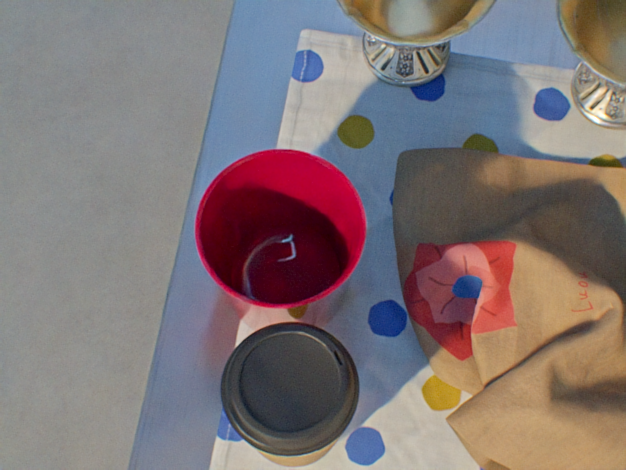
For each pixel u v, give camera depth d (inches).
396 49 31.24
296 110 33.14
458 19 31.76
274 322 29.24
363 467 30.35
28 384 67.41
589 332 29.11
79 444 66.43
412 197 31.46
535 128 32.92
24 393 67.27
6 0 74.26
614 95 32.38
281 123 33.07
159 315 68.47
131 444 66.40
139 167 71.04
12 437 66.57
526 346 30.00
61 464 66.13
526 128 32.92
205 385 31.02
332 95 33.25
